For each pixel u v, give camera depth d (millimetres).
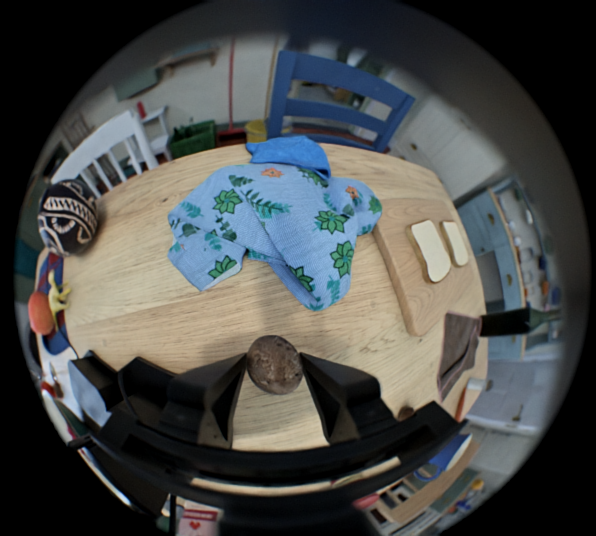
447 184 963
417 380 213
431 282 221
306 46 402
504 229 588
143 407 82
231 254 175
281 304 194
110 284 135
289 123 977
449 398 223
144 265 159
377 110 1191
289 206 182
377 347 209
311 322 197
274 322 187
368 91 241
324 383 79
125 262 150
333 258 189
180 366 147
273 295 194
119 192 160
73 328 82
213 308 174
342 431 54
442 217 301
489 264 972
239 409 151
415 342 227
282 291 198
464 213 931
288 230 173
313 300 191
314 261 180
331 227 193
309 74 191
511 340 543
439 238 253
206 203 176
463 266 266
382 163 319
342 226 194
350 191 193
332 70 182
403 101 245
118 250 148
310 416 167
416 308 215
